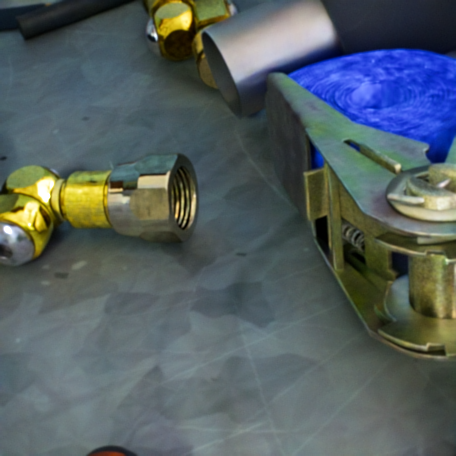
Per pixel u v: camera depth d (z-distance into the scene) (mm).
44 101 469
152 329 342
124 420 314
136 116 445
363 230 334
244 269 357
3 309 364
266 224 373
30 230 367
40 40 515
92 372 332
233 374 320
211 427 306
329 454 290
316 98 352
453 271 297
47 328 352
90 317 352
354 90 371
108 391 325
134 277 364
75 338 346
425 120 348
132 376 328
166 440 305
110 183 366
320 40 400
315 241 352
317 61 403
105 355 337
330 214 341
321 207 343
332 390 308
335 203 326
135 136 433
